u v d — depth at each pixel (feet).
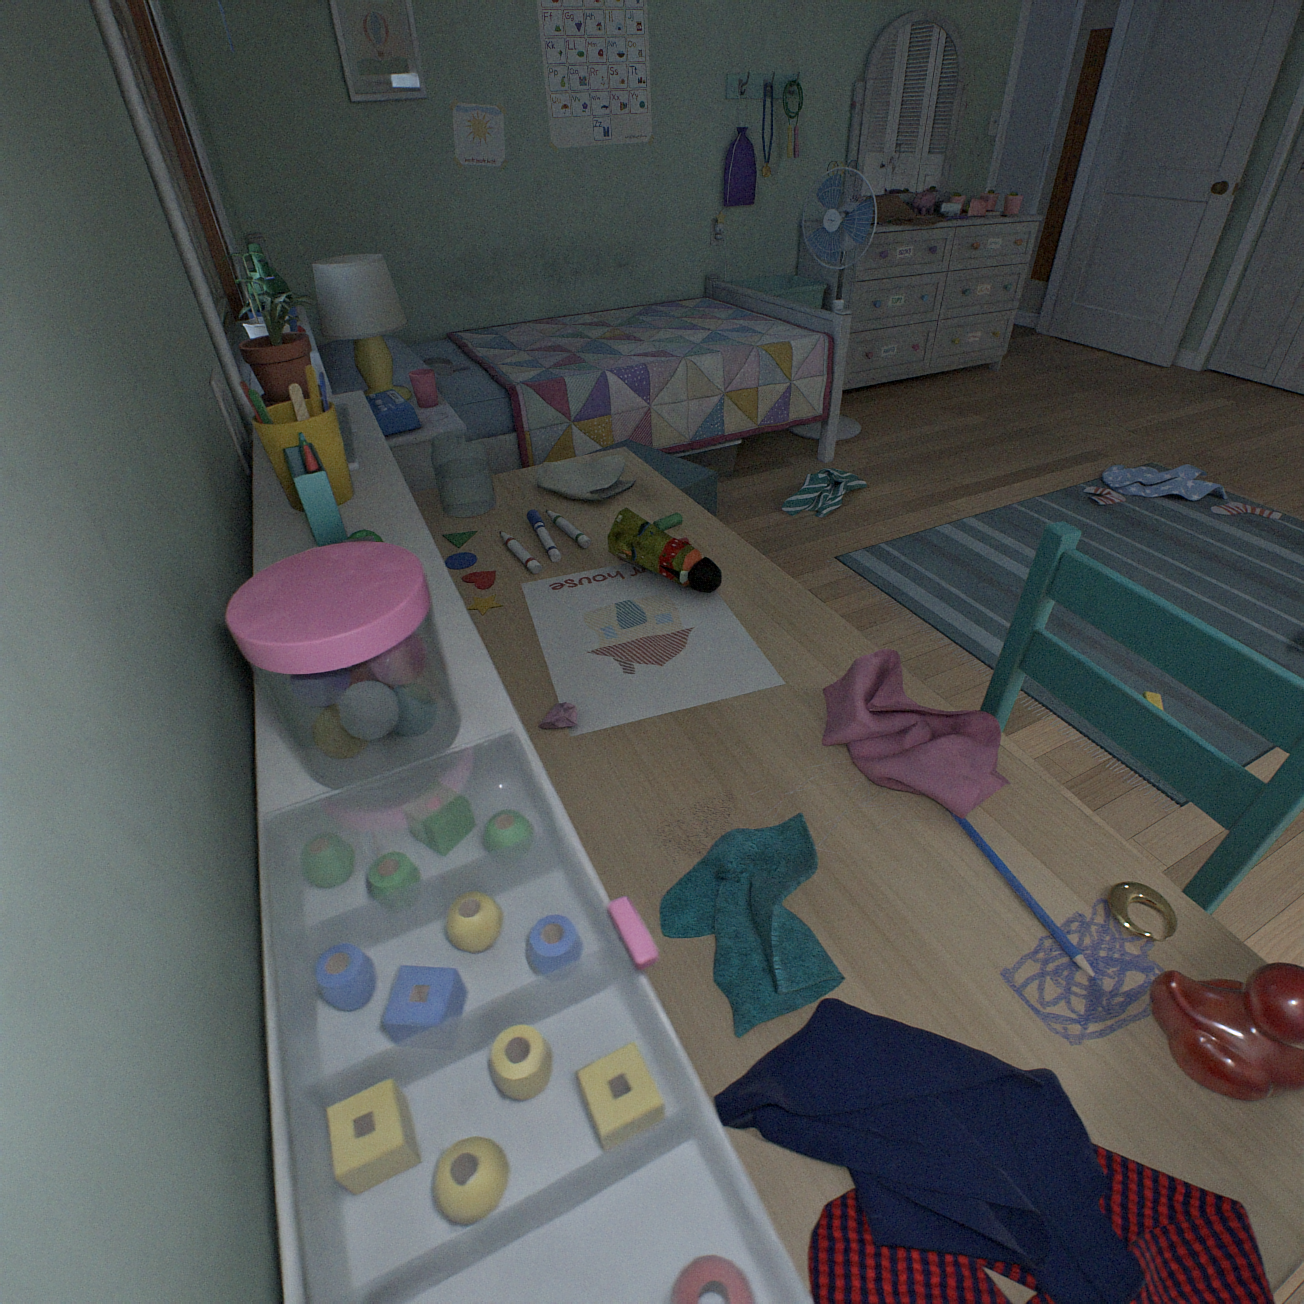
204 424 2.138
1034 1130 1.147
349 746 1.153
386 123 7.928
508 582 2.721
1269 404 11.035
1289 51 9.845
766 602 2.542
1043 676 2.911
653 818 1.770
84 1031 0.606
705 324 9.182
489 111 8.302
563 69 8.378
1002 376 12.444
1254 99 10.110
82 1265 0.493
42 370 0.979
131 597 1.079
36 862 0.621
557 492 3.282
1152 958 1.413
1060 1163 1.100
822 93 9.885
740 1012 1.330
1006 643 3.035
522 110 8.447
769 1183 1.136
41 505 0.856
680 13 8.556
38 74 1.342
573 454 7.720
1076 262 13.649
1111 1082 1.229
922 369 11.847
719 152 9.754
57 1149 0.516
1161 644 2.368
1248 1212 1.054
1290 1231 1.027
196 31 6.755
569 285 9.914
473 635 1.510
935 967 1.426
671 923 1.512
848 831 1.714
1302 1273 2.612
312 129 7.656
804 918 1.530
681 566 2.535
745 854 1.522
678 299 10.743
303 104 7.492
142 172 2.297
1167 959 1.409
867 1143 1.133
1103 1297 0.939
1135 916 1.492
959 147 11.323
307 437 1.903
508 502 3.310
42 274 1.082
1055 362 13.123
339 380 6.825
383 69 7.595
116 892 0.748
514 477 3.548
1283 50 9.592
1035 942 1.457
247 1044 0.959
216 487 2.032
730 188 9.906
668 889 1.603
